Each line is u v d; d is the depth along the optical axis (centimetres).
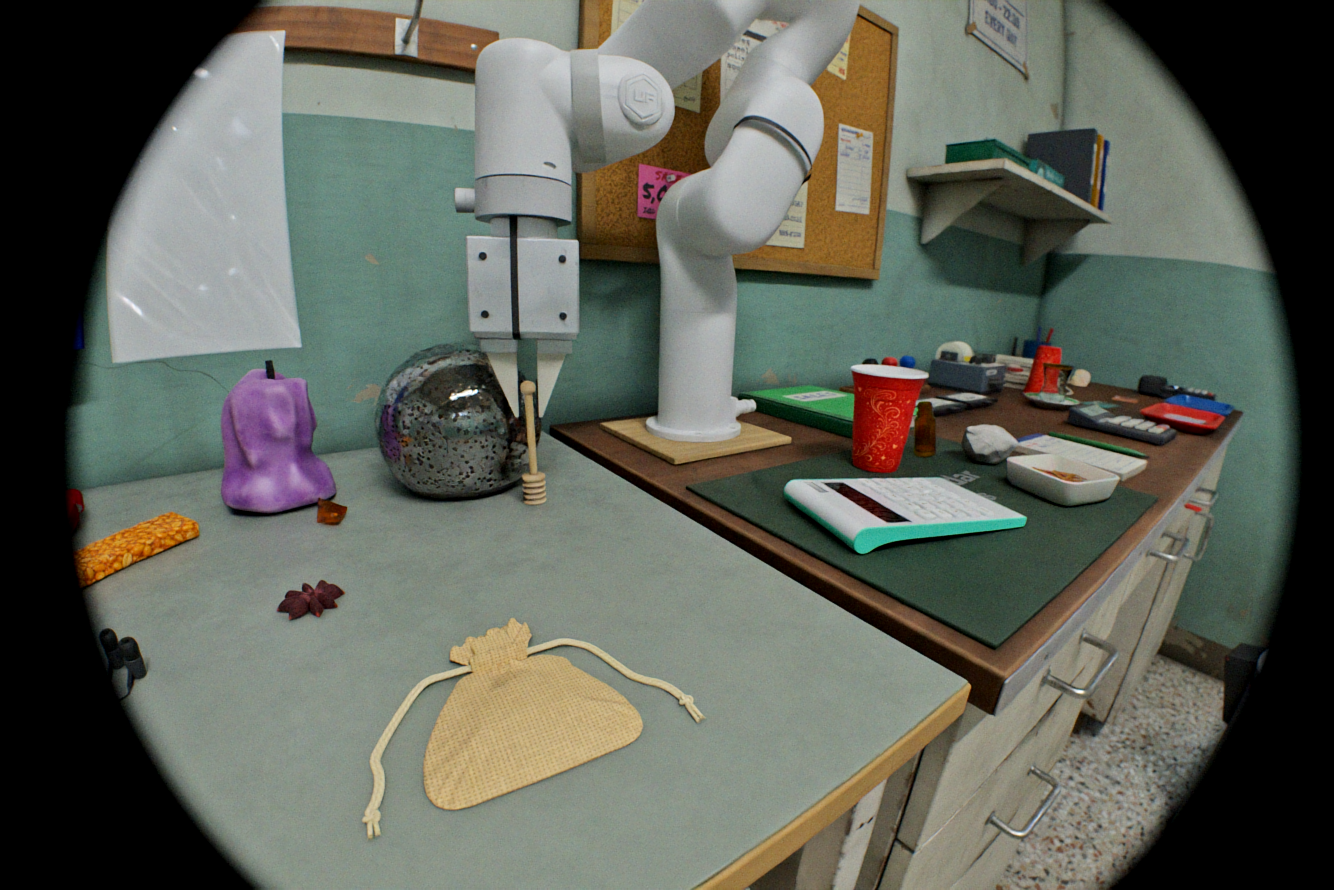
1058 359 110.4
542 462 58.5
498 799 19.3
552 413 74.6
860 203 97.8
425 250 59.9
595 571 36.4
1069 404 96.5
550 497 48.9
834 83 86.9
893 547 40.5
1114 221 139.0
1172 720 116.0
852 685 26.3
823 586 36.8
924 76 102.5
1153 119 123.4
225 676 23.9
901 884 35.7
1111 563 39.0
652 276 78.3
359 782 19.3
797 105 51.9
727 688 26.0
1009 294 146.0
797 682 26.5
